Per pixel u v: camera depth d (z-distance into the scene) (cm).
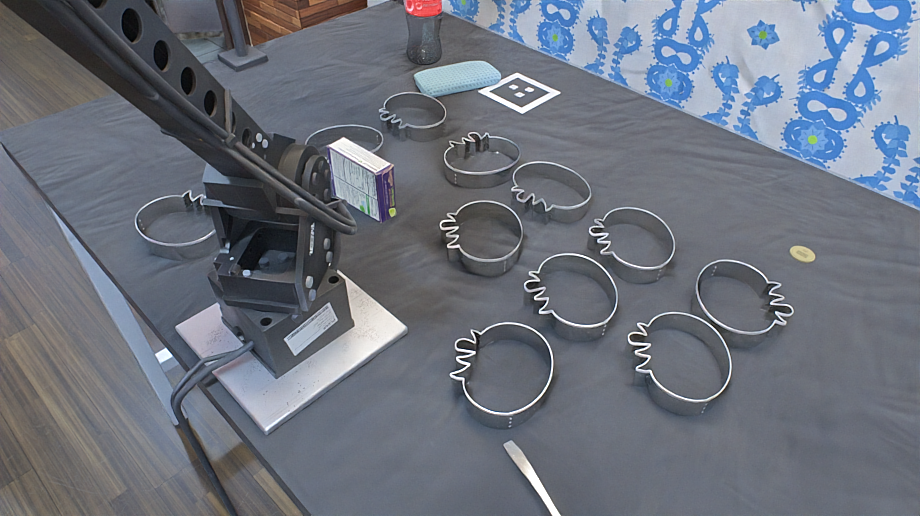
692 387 56.4
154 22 31.2
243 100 93.0
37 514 120.7
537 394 55.6
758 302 64.4
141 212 69.8
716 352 58.6
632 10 90.9
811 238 72.1
